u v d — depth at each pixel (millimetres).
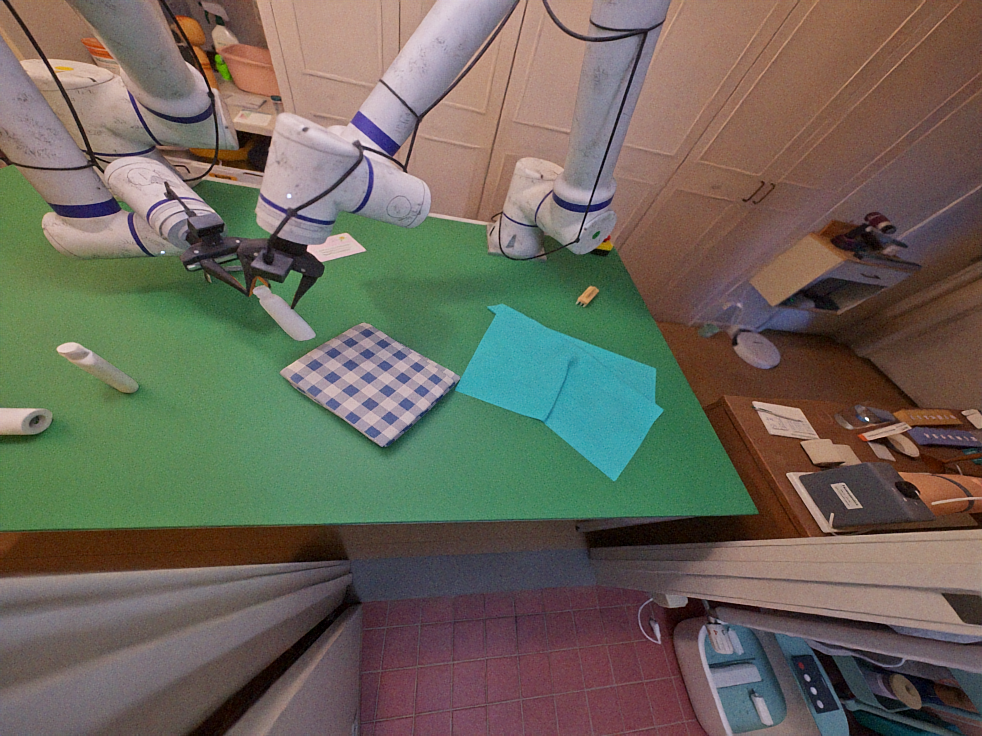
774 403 897
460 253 1069
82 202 566
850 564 515
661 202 1523
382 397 613
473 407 695
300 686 360
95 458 497
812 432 844
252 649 359
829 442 779
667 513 629
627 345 936
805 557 583
